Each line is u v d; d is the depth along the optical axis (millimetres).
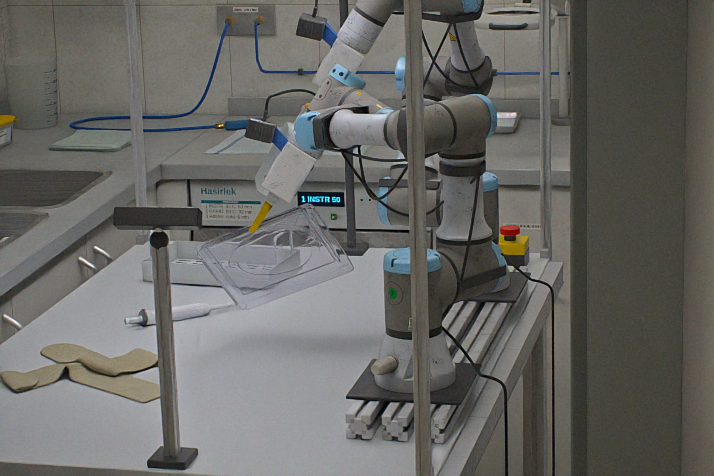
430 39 4832
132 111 3863
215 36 4953
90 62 5047
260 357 3157
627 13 1100
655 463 1171
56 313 3448
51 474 2710
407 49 2414
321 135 2892
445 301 2845
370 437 2759
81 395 2996
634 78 1110
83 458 2725
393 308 2818
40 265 3681
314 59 4912
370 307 3421
